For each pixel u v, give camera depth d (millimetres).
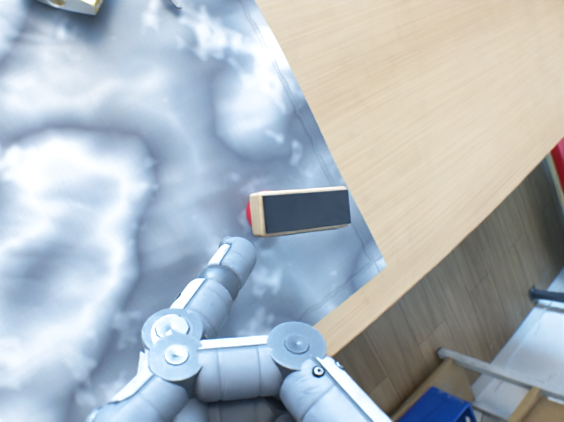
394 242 292
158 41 224
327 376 96
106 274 205
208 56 236
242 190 242
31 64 193
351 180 278
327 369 98
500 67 366
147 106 219
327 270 265
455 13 341
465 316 1660
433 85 320
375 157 288
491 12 367
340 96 278
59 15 199
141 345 211
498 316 1767
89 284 201
